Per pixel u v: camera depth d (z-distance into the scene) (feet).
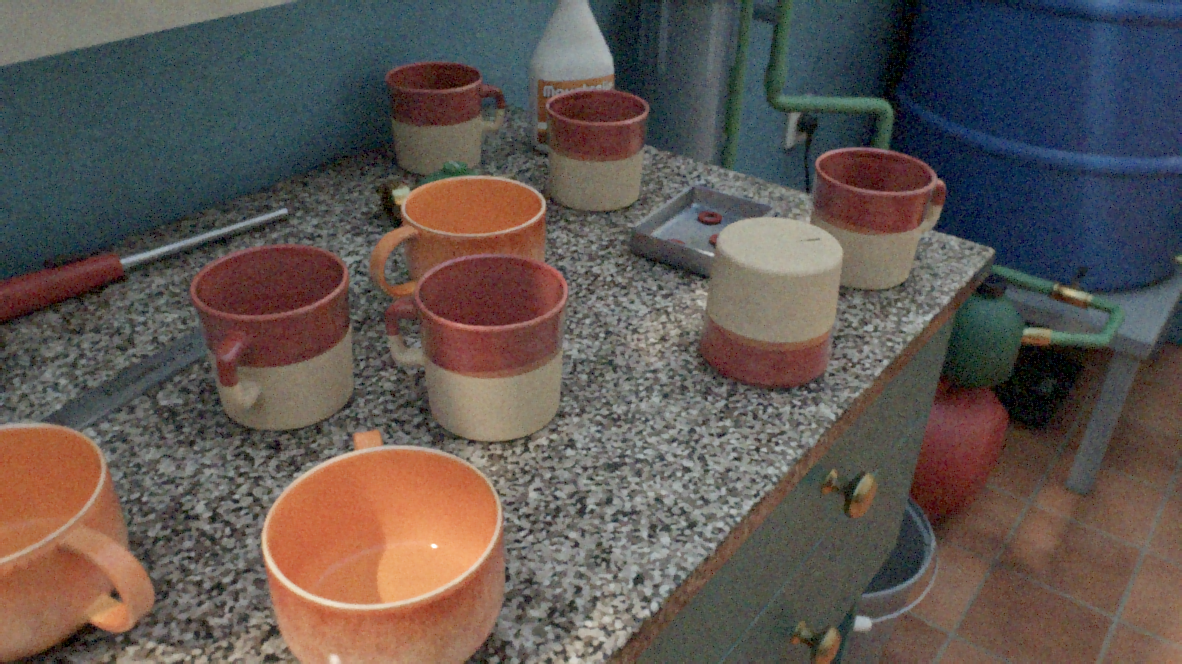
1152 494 6.069
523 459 1.842
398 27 3.073
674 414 1.973
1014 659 4.960
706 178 2.999
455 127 2.887
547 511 1.723
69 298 2.292
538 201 2.305
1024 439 6.511
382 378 2.054
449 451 1.856
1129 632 5.127
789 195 2.907
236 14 2.612
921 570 4.250
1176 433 6.609
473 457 1.843
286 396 1.845
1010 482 6.134
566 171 2.722
